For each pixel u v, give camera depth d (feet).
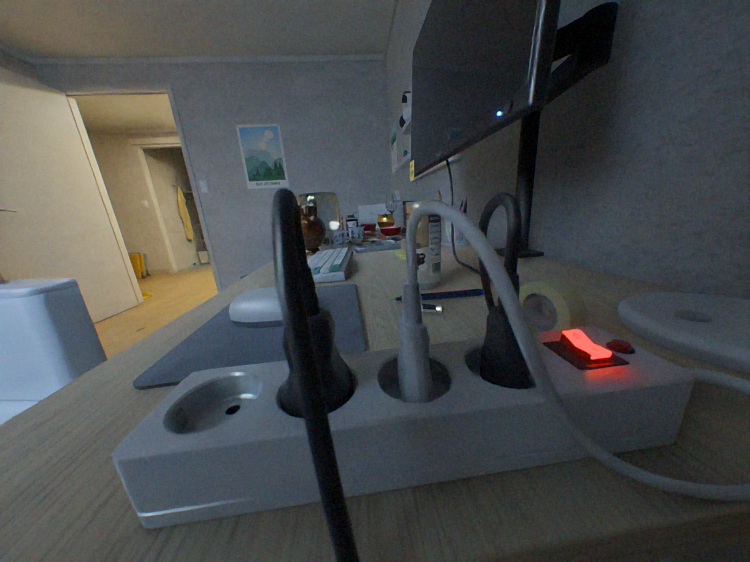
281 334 0.858
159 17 5.857
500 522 0.326
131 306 8.753
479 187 2.818
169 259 14.336
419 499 0.358
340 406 0.379
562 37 1.179
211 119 7.805
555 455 0.386
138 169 13.016
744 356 0.555
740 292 0.955
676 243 1.132
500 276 0.243
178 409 0.401
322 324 0.358
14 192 6.021
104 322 7.625
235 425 0.346
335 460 0.248
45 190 6.618
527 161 1.737
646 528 0.315
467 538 0.313
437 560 0.295
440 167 3.824
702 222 1.042
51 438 0.505
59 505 0.381
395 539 0.316
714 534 0.334
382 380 0.468
